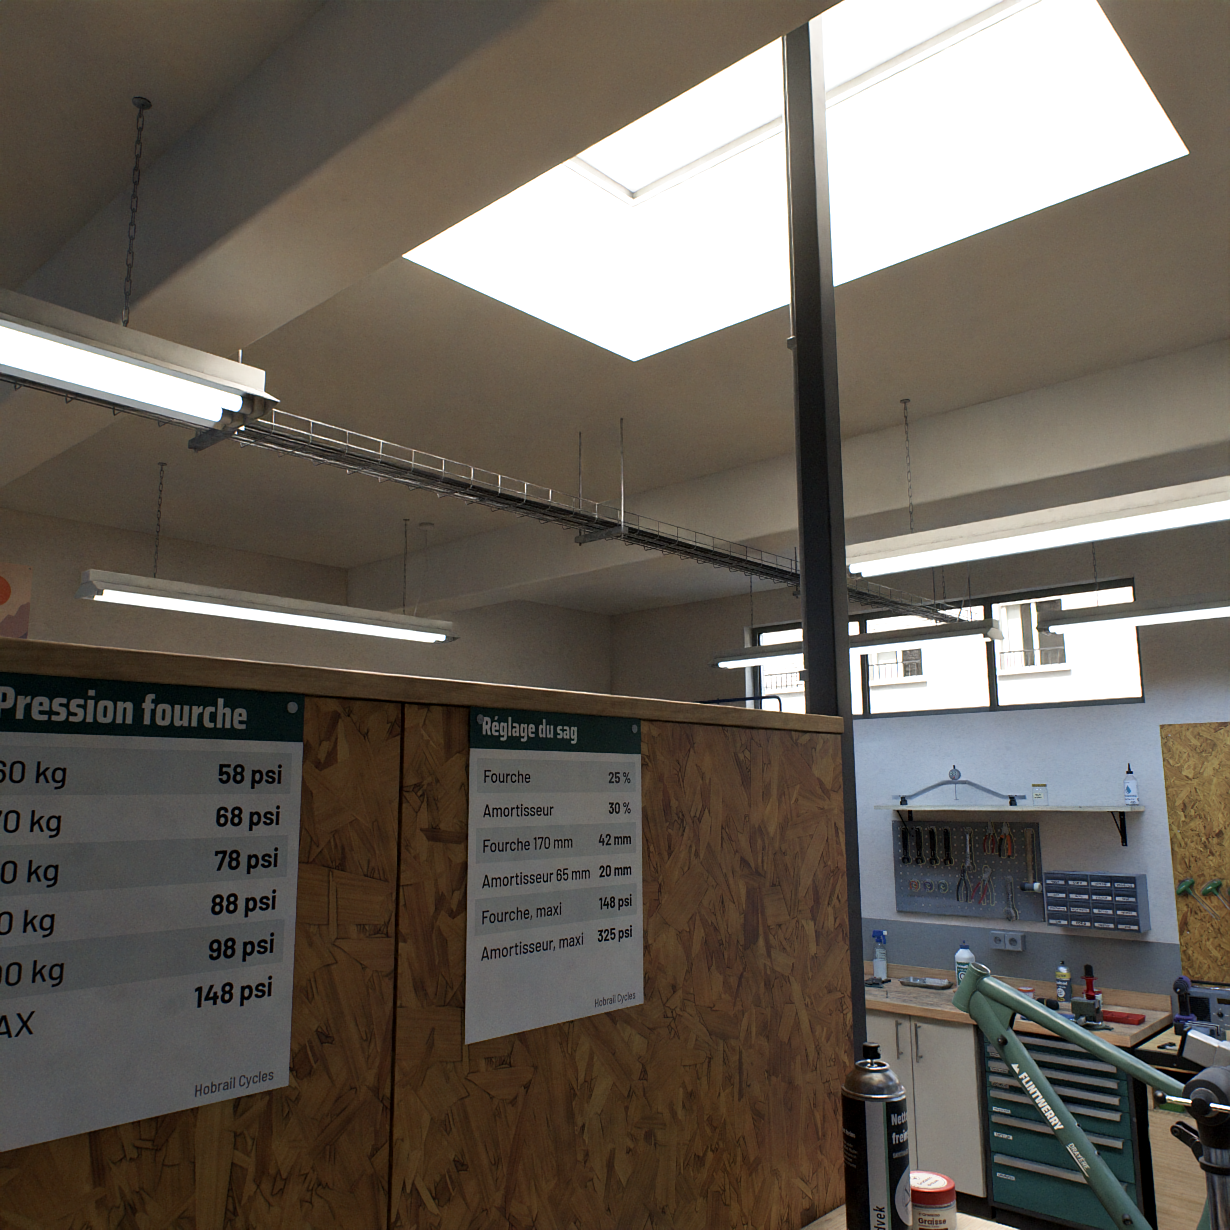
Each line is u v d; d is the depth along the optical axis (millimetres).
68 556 4503
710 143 2729
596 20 1241
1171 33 1659
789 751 1179
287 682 720
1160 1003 4524
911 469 3369
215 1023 658
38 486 4042
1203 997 4334
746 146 2703
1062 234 2256
